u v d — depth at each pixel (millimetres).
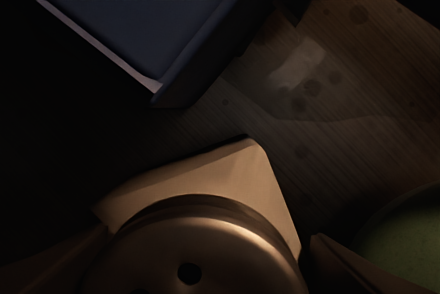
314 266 103
